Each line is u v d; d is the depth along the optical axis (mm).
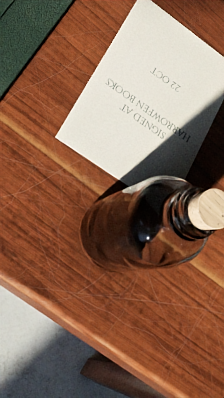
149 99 329
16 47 299
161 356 306
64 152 304
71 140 306
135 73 328
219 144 343
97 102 315
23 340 1020
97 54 321
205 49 350
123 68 325
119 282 304
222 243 333
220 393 316
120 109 320
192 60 345
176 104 335
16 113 297
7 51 297
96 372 986
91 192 306
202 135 339
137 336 303
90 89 315
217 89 349
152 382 308
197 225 218
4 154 291
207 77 347
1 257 281
